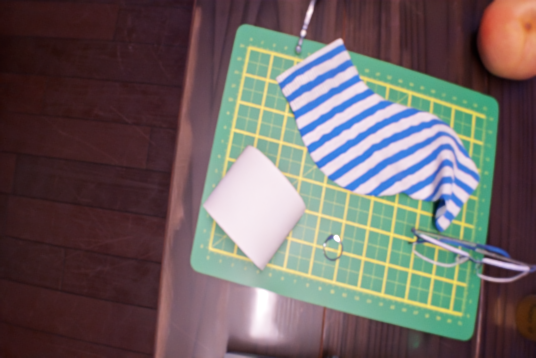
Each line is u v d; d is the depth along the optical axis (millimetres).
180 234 395
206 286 390
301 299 385
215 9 419
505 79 411
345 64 407
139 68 1374
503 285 388
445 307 384
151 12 1396
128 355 1275
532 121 406
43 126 1355
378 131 395
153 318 1287
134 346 1278
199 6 420
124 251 1310
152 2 1400
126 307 1291
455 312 383
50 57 1382
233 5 420
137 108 1359
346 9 419
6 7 1406
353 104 401
